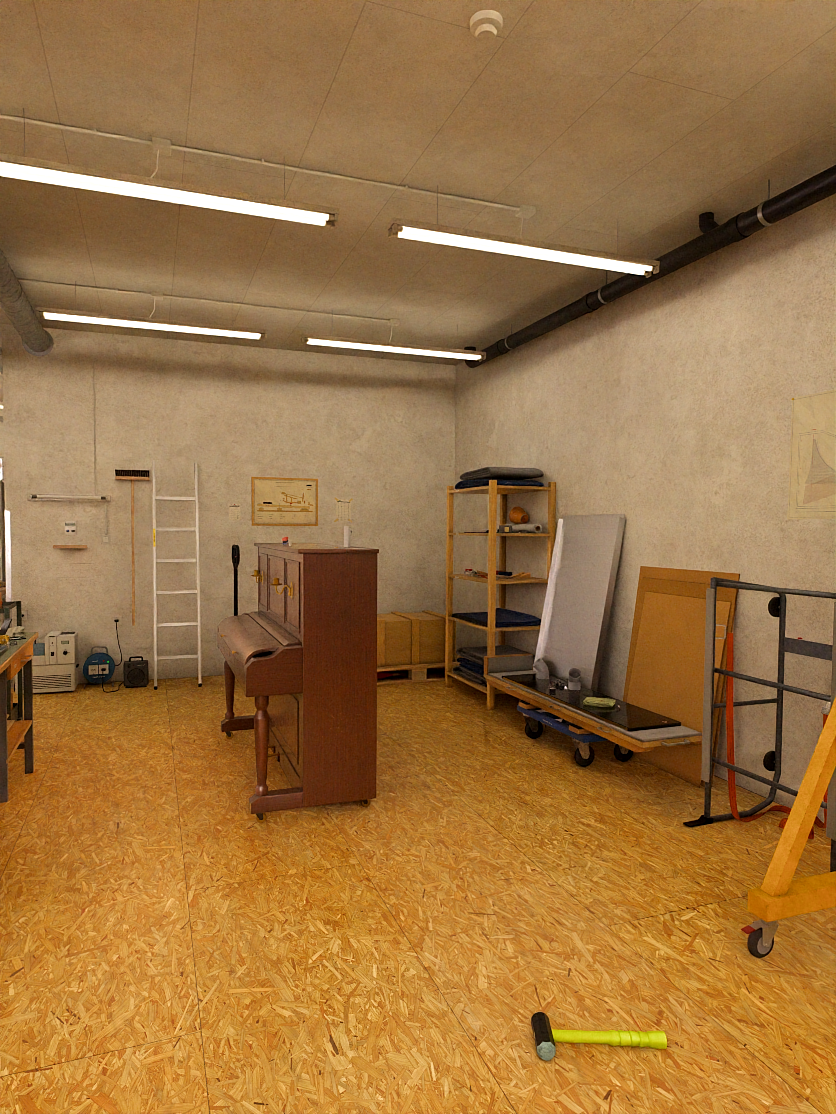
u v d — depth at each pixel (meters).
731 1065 1.829
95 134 3.029
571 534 5.284
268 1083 1.760
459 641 7.303
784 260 3.542
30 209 3.800
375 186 3.521
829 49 2.502
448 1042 1.905
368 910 2.562
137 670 6.121
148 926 2.451
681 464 4.238
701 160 3.255
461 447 7.221
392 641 6.406
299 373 6.798
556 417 5.534
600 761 4.233
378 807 3.512
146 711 5.323
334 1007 2.042
